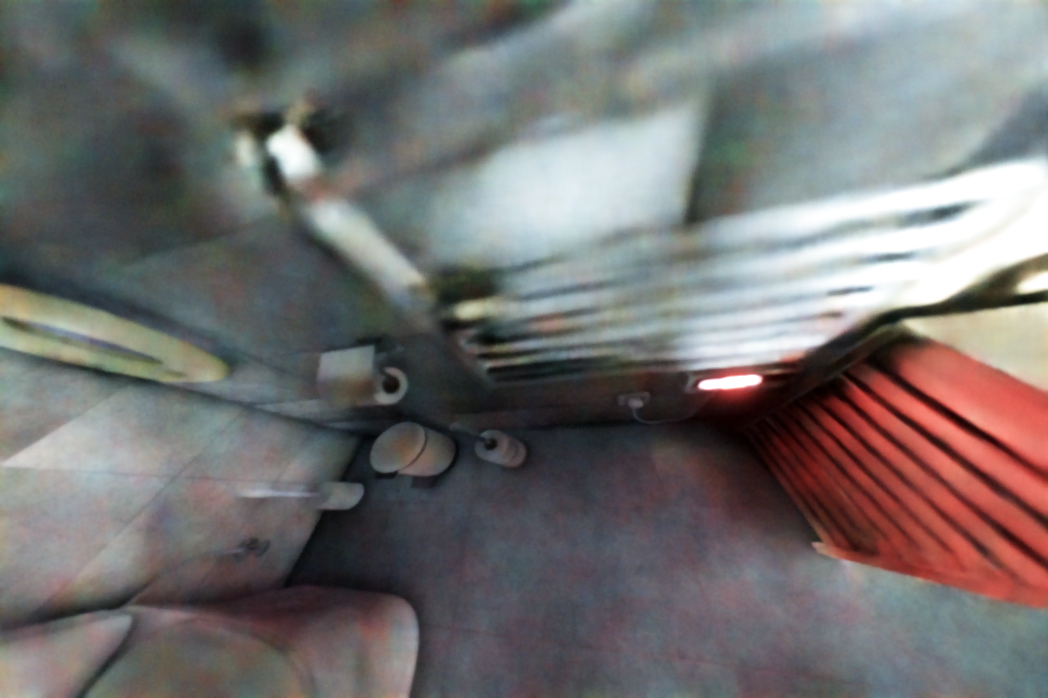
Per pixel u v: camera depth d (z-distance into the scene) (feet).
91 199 0.772
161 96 0.571
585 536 2.180
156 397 1.997
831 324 0.879
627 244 0.635
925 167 0.674
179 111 0.593
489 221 0.818
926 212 0.616
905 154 0.650
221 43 0.503
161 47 0.373
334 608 1.791
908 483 1.172
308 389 2.105
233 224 0.838
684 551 1.962
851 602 1.603
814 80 0.538
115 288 1.102
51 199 0.773
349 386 1.354
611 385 1.964
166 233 0.869
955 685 1.332
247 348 1.534
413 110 0.586
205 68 0.401
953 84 0.541
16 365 1.531
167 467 1.969
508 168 0.687
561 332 0.996
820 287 0.725
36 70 0.538
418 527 2.560
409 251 0.921
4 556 1.387
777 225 0.567
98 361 1.405
